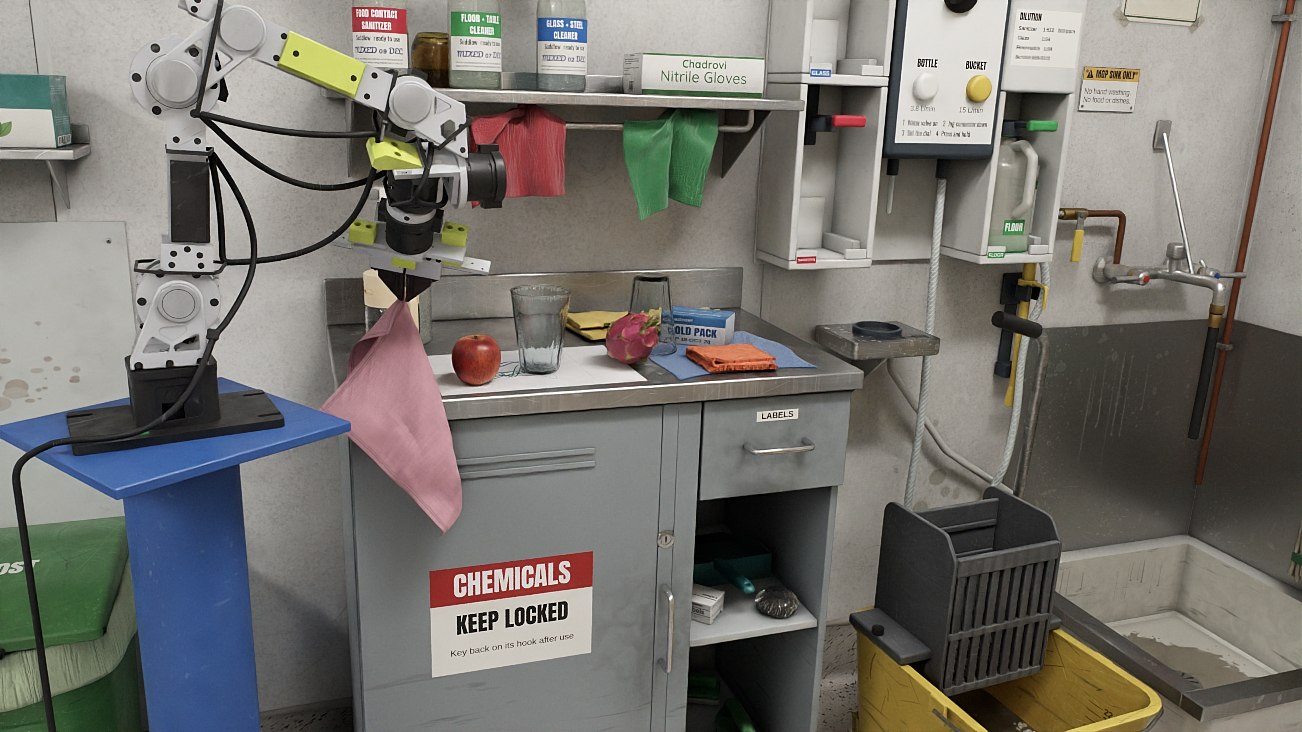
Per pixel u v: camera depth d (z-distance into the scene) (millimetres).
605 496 1469
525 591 1466
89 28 1501
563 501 1448
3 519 1637
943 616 1712
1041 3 1858
